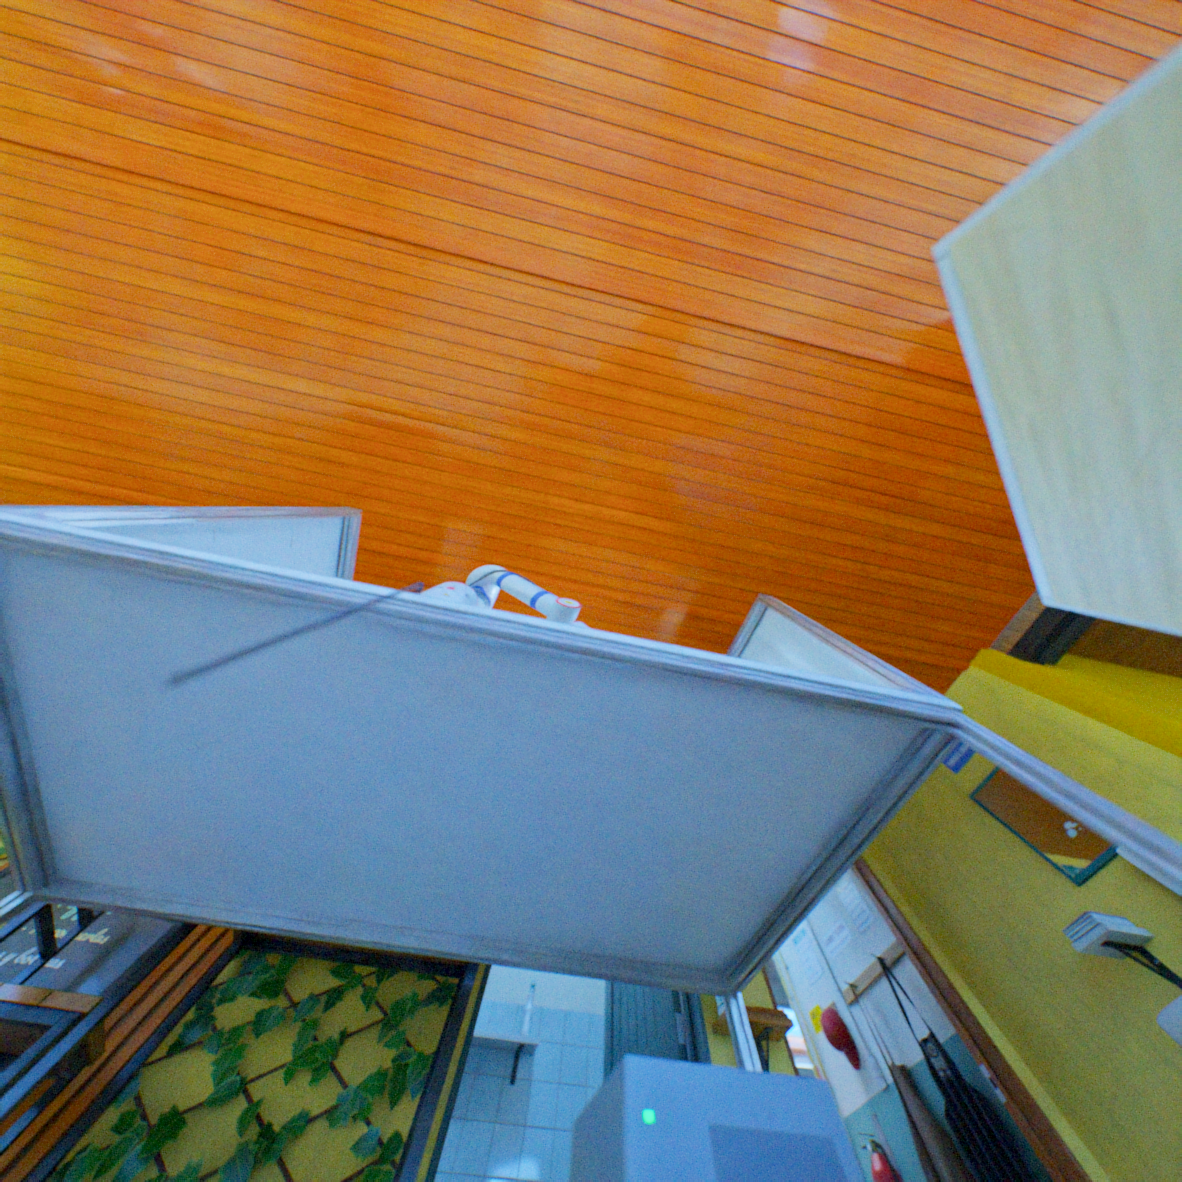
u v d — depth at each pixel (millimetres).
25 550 606
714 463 1896
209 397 1816
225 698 749
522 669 719
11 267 1647
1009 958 1674
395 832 874
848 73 1414
